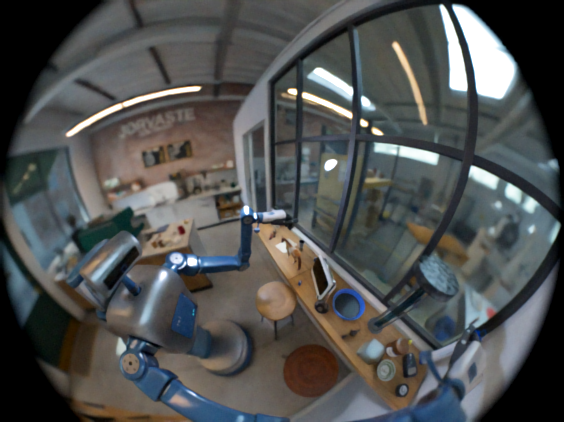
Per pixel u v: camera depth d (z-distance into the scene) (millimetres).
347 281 640
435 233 243
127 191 1829
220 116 2328
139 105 1148
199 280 1387
